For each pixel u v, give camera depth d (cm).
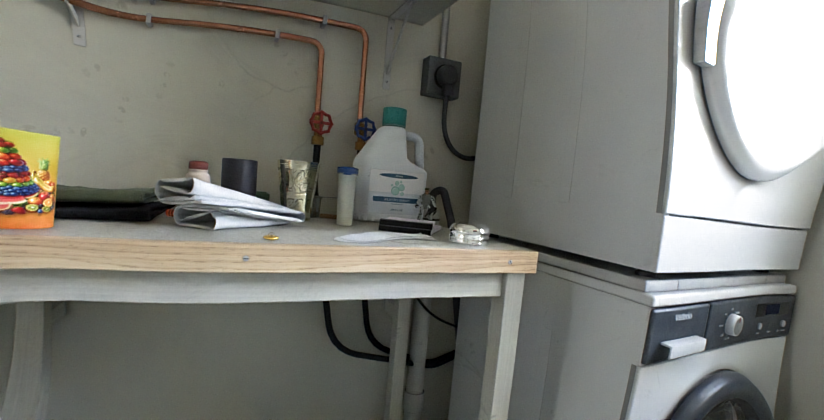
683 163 69.7
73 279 50.5
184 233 60.1
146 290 54.7
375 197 104.0
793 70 73.3
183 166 107.2
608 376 78.5
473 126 138.9
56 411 101.4
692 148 70.4
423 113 131.4
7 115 90.5
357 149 117.7
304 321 125.3
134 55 98.1
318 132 110.1
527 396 99.6
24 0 90.1
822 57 75.2
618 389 76.1
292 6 112.1
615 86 79.4
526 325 101.1
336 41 118.2
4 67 89.9
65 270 50.0
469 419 122.3
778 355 96.0
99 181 99.0
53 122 93.1
